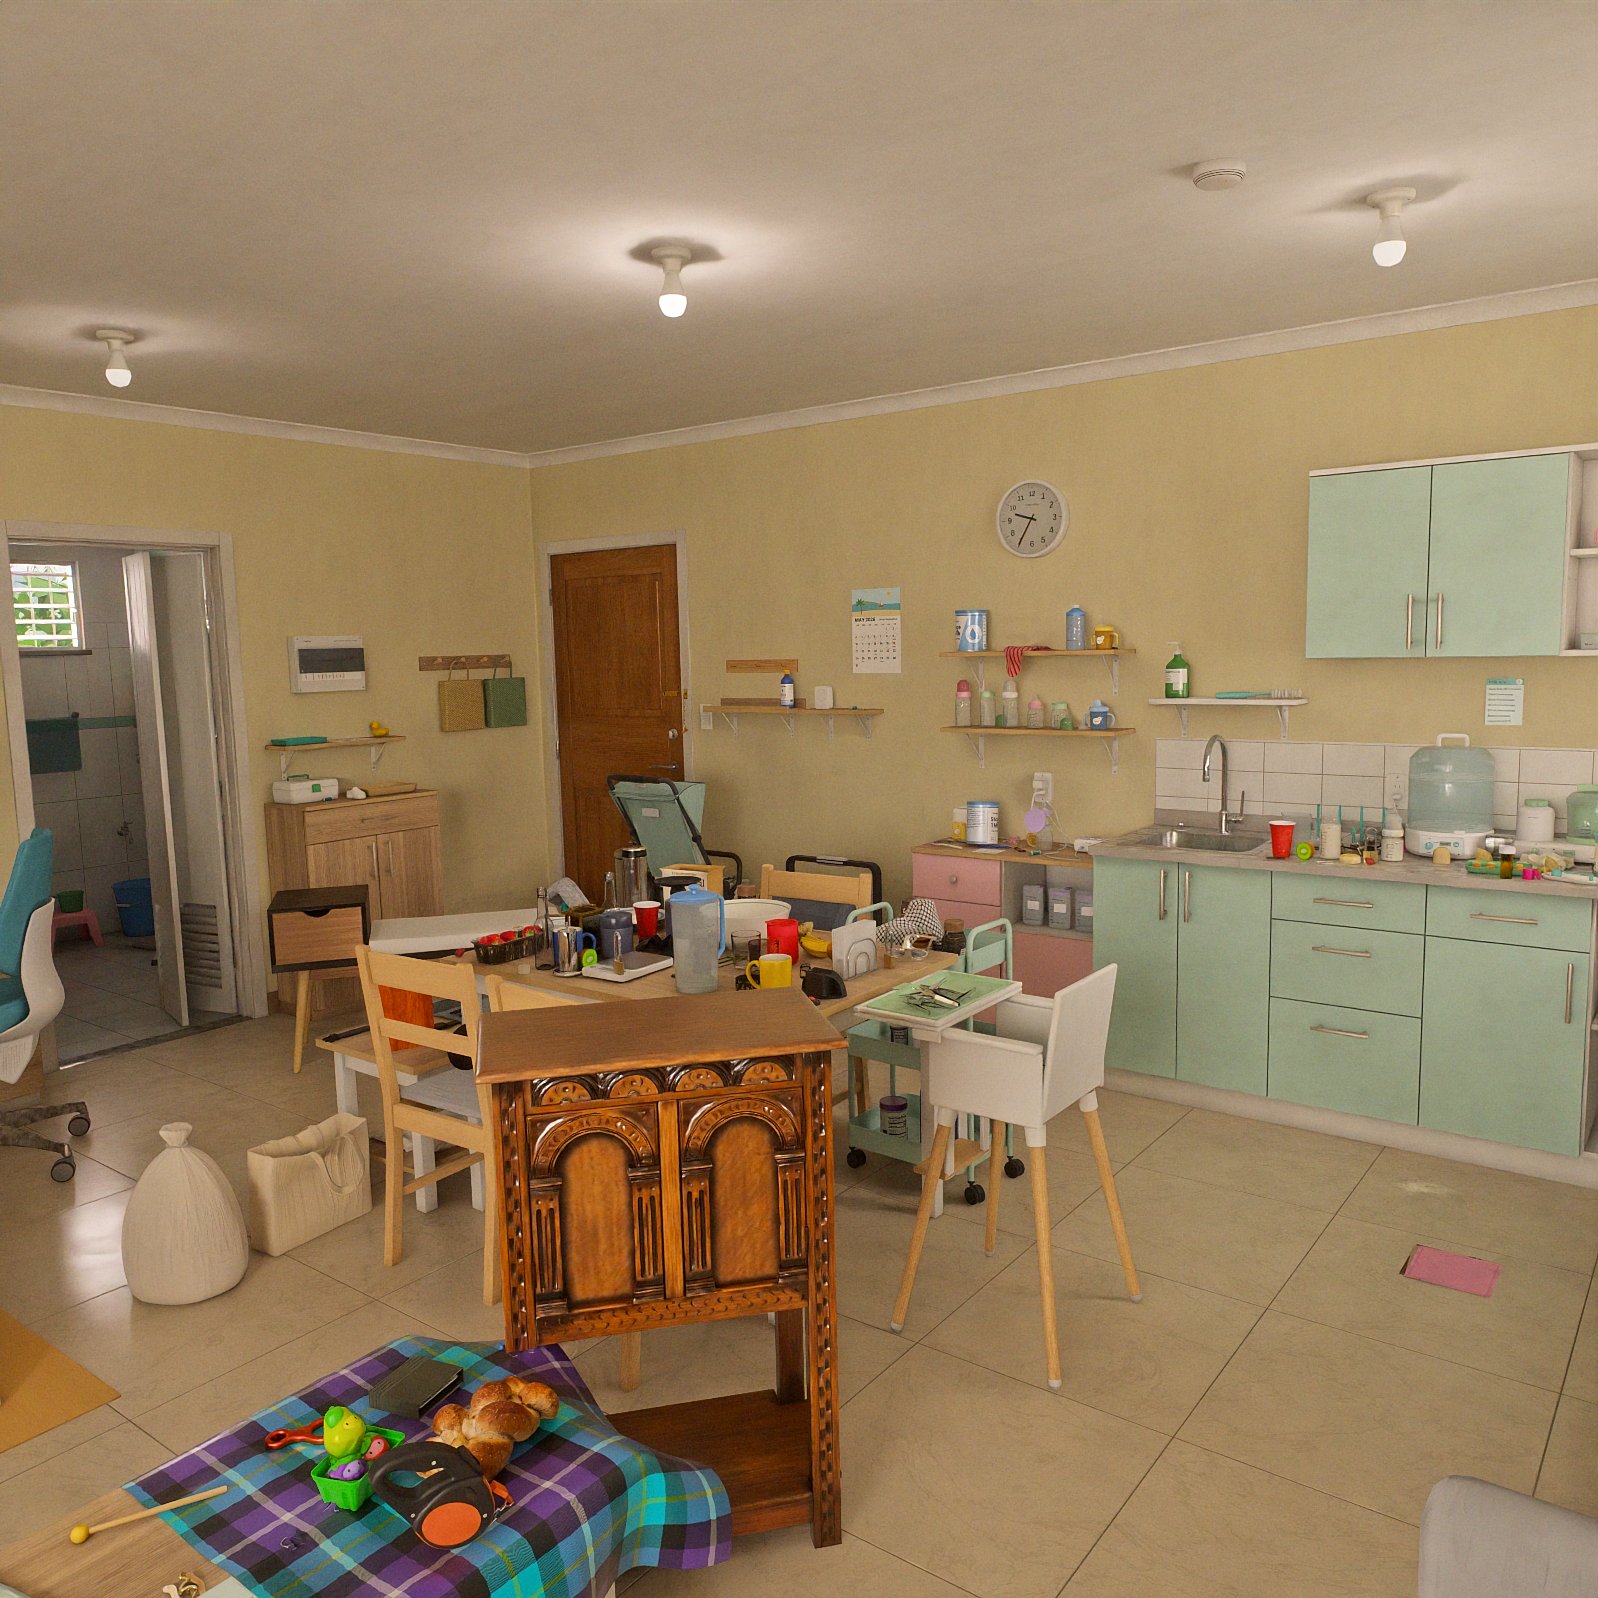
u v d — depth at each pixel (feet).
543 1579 5.313
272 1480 5.772
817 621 18.501
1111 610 15.758
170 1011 18.506
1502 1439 8.181
